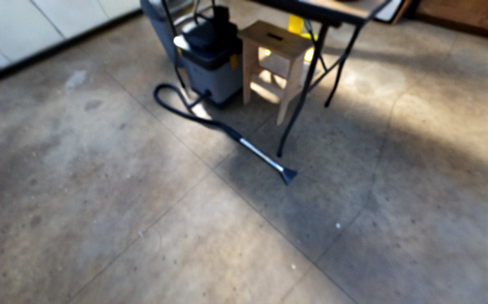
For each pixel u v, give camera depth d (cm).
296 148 105.7
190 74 114.9
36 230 92.1
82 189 102.0
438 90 120.5
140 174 104.2
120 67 160.0
